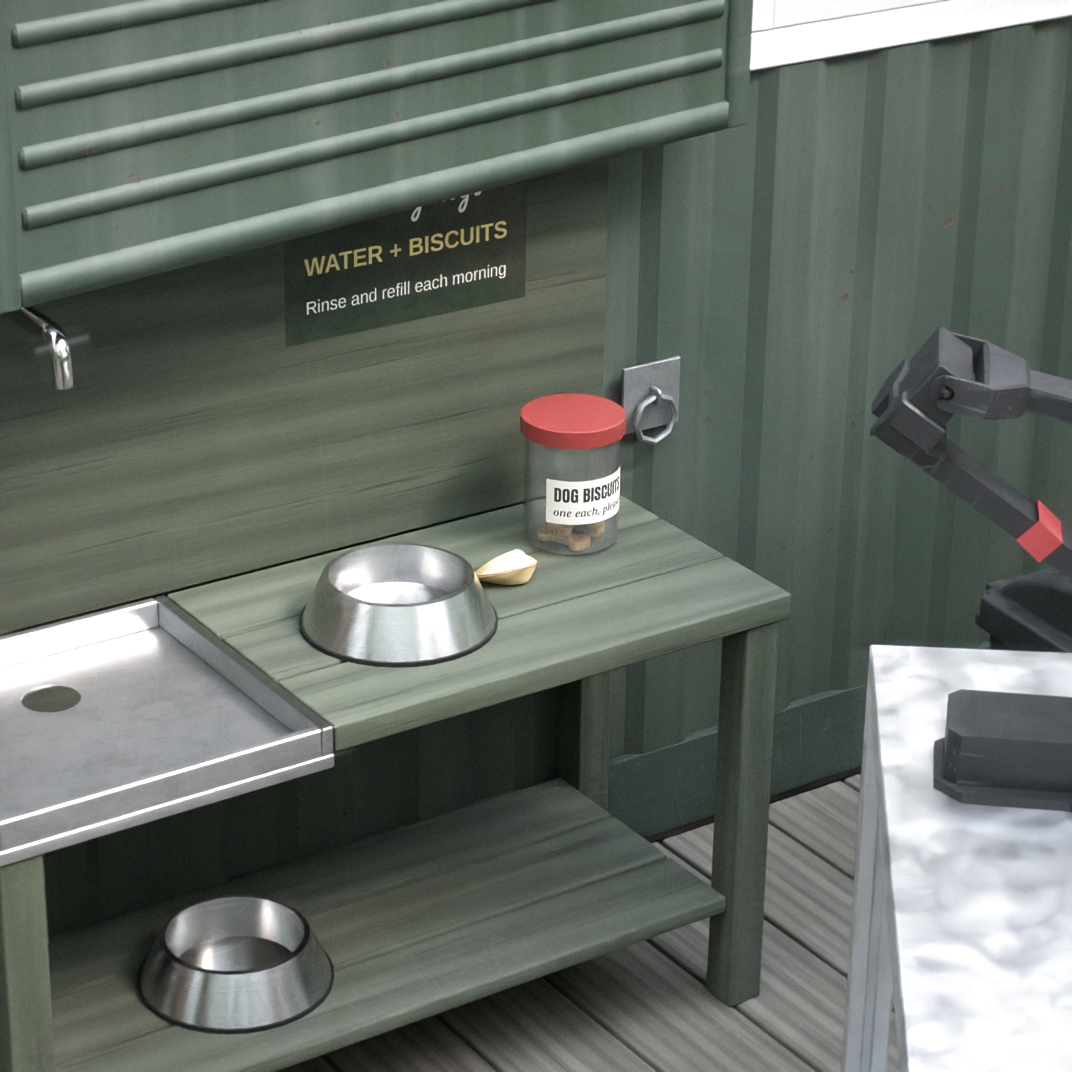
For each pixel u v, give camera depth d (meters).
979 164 3.578
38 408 2.942
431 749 3.402
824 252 3.498
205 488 3.088
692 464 3.479
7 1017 2.748
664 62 3.114
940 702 2.538
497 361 3.248
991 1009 2.104
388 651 2.955
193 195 2.751
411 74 2.879
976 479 2.302
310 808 3.330
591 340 3.314
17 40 2.563
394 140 2.890
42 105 2.606
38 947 2.737
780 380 3.513
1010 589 3.248
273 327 3.067
